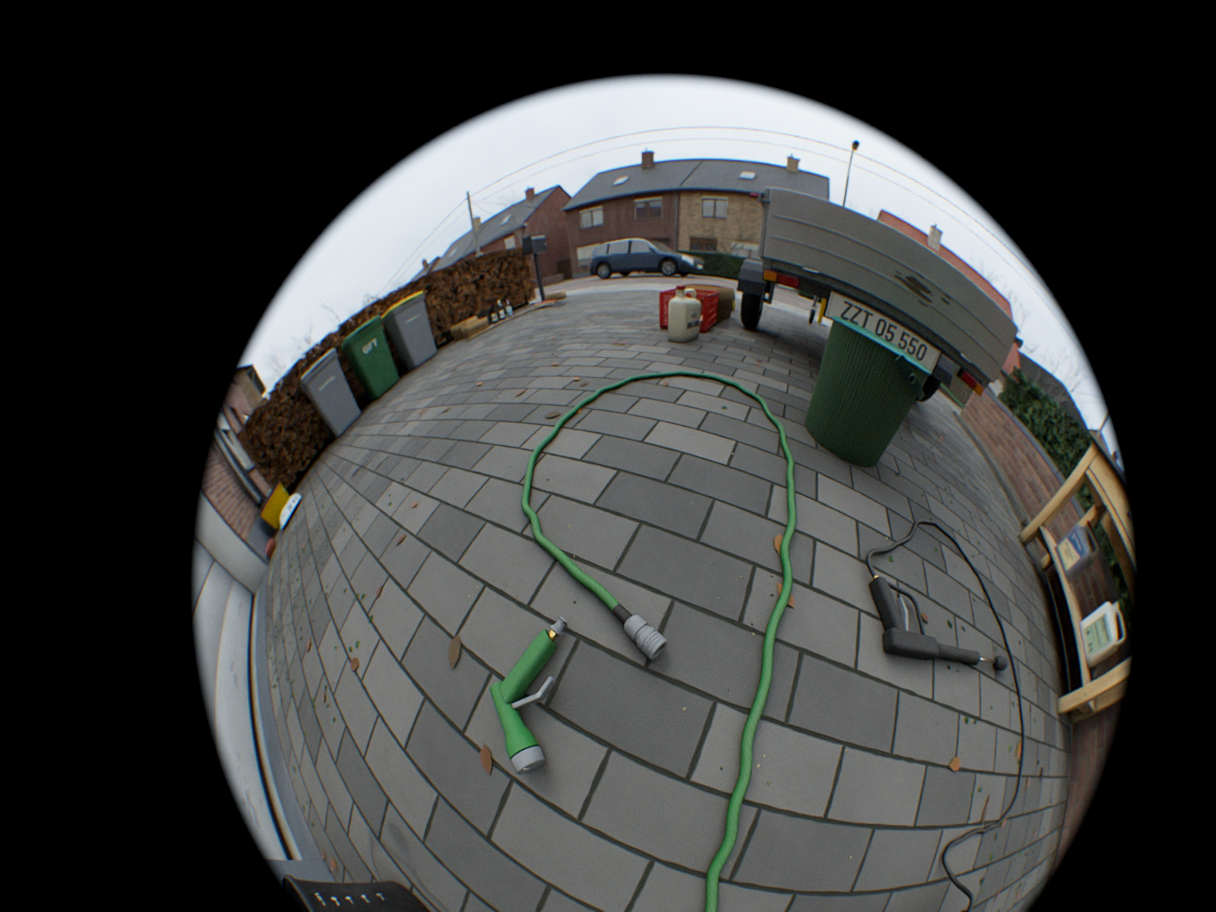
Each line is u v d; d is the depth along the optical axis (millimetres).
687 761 321
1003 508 694
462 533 497
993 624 393
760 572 454
